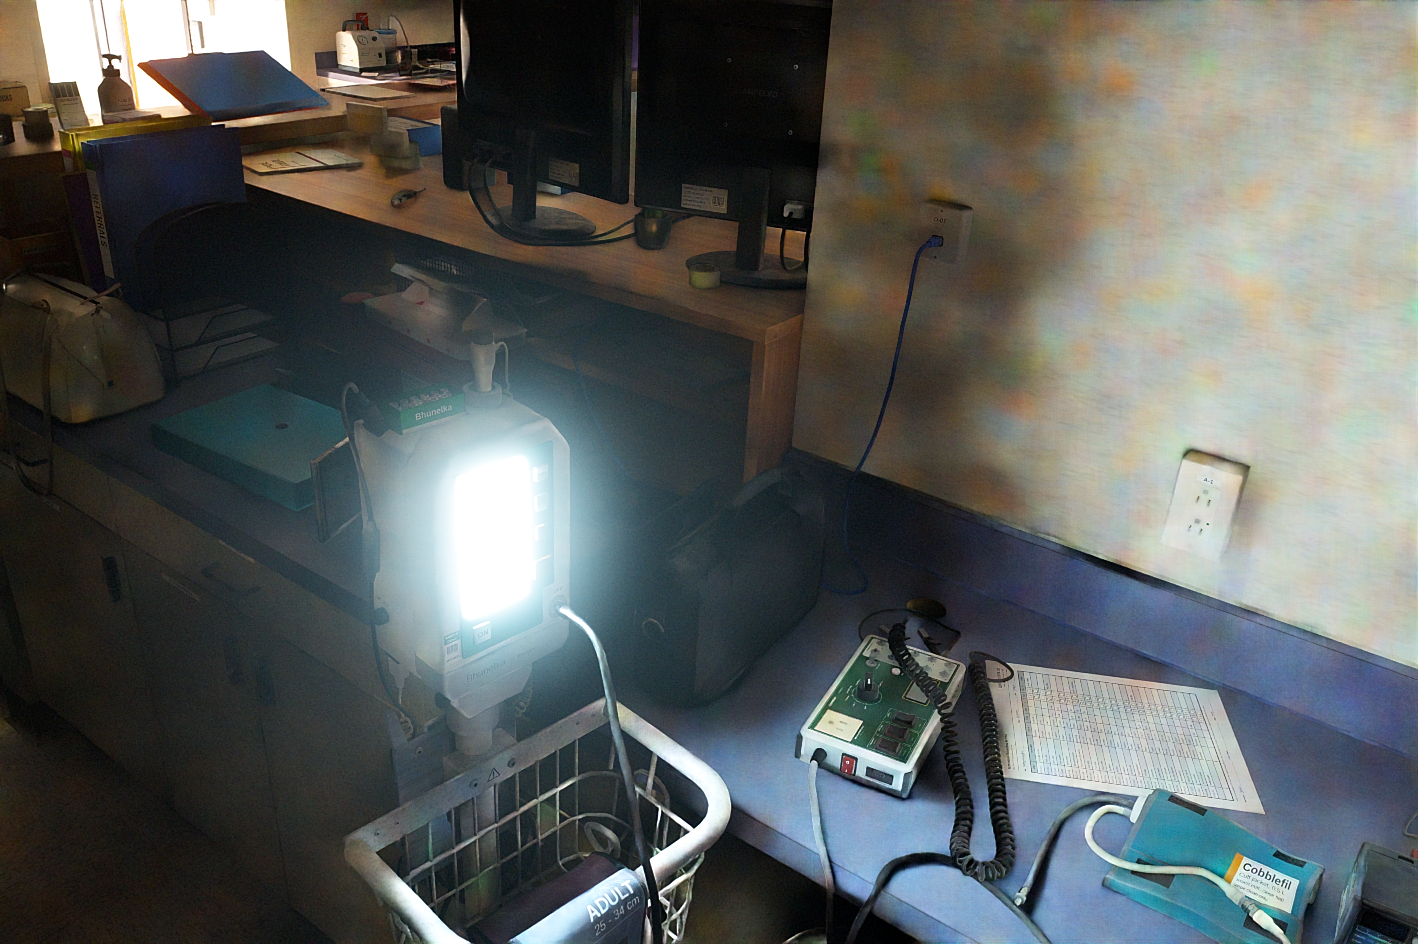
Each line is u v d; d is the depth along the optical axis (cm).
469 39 190.4
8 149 207.4
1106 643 146.2
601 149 179.6
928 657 134.0
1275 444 128.6
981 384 148.3
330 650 160.4
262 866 201.6
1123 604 143.7
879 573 158.9
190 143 200.4
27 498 211.4
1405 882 101.4
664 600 123.2
